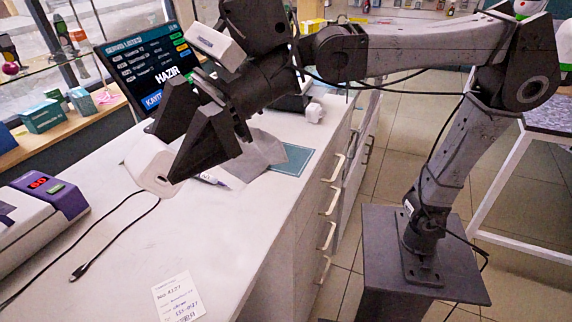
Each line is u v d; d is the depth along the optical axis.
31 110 1.717
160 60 0.732
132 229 0.554
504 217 1.792
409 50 0.348
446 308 1.371
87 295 0.453
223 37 0.296
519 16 1.934
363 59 0.356
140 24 5.890
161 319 0.422
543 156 2.256
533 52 0.343
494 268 1.526
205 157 0.343
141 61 0.689
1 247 0.459
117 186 0.650
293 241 0.667
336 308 1.382
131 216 0.579
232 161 0.706
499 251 1.605
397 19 3.788
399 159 2.264
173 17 2.817
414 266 0.590
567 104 1.179
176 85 0.357
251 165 0.691
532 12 1.875
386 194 1.969
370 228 0.680
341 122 0.867
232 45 0.290
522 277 1.484
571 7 2.845
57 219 0.530
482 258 1.574
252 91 0.353
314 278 1.131
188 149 0.316
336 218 1.324
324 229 1.067
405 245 0.621
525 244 1.380
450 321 1.326
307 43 0.397
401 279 0.579
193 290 0.455
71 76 2.097
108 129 2.041
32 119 1.703
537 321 1.318
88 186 0.652
